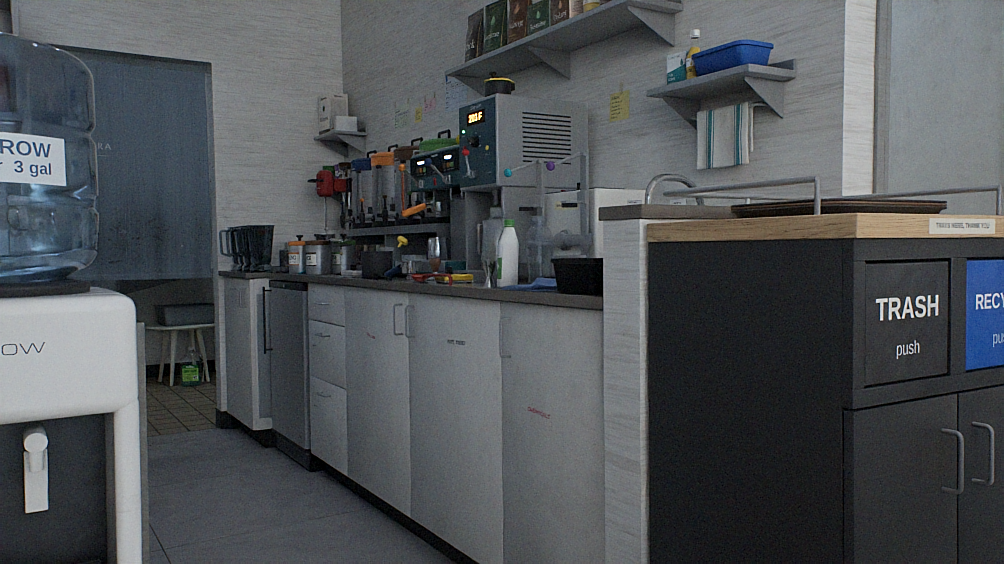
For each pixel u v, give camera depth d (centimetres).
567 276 192.4
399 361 277.1
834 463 130.2
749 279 143.5
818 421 132.4
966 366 143.9
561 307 194.5
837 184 202.2
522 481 212.1
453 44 370.3
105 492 105.1
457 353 240.8
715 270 150.3
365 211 413.9
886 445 131.8
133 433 96.2
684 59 229.6
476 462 232.9
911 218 132.1
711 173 237.6
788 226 135.6
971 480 145.2
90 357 93.1
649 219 168.0
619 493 175.0
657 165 257.1
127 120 435.1
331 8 487.3
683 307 157.7
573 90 293.6
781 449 138.9
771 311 139.7
